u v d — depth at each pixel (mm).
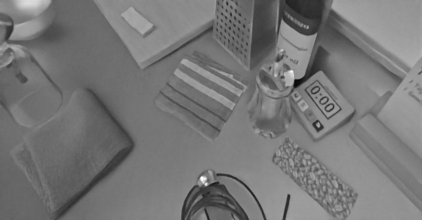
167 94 509
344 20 458
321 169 426
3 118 492
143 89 523
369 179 435
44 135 460
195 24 588
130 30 577
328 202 401
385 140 424
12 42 584
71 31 603
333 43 552
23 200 420
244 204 413
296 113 482
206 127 473
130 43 558
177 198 417
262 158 450
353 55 525
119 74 542
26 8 612
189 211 392
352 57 529
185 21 593
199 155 453
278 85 383
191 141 466
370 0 478
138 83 531
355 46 514
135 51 546
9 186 431
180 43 575
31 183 427
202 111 492
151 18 597
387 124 436
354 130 455
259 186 427
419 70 374
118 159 448
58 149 445
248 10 474
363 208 413
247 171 439
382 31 439
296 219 403
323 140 468
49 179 421
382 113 436
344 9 467
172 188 425
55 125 469
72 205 415
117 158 448
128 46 556
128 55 568
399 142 423
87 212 409
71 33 600
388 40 429
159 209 410
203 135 468
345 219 391
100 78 537
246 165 444
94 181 430
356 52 517
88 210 411
